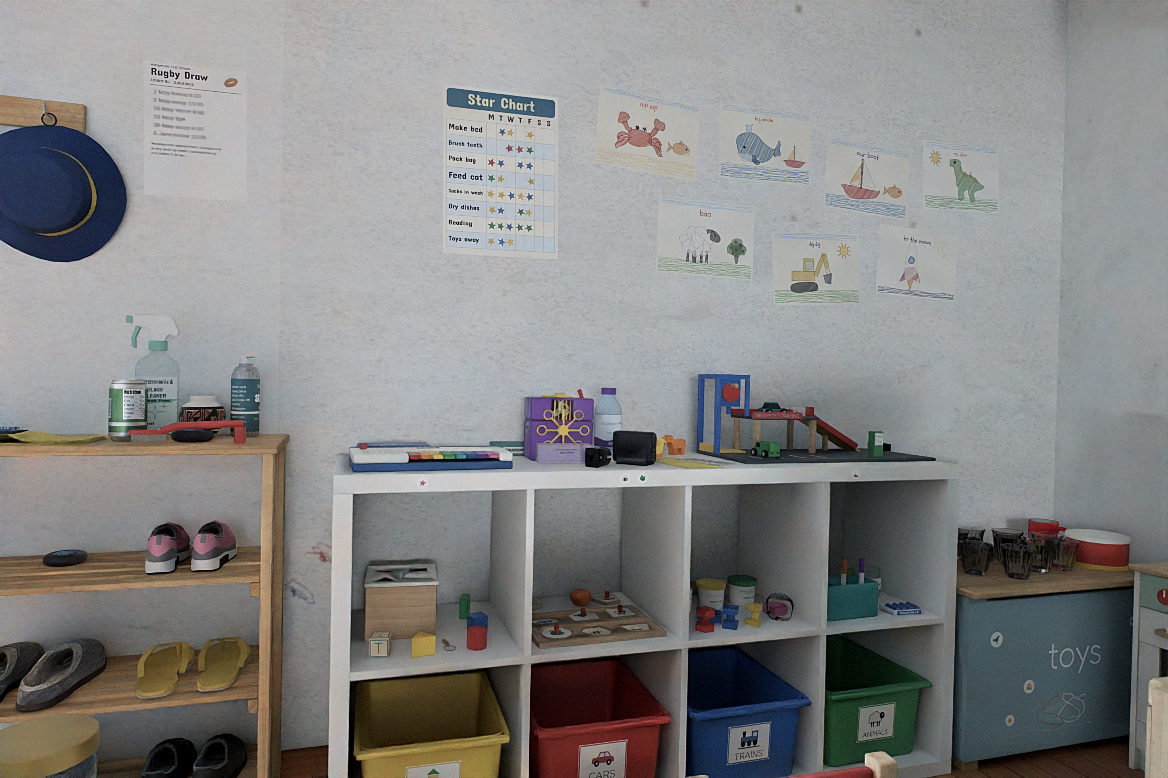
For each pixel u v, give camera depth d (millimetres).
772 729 1695
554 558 1929
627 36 1963
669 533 1672
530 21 1883
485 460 1527
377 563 1795
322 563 1757
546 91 1899
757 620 1710
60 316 1587
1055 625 1898
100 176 1577
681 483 1590
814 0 2133
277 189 1712
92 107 1598
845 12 2165
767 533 1930
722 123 2049
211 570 1456
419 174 1808
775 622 1742
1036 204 2395
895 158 2224
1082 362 2352
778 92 2103
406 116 1796
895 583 1972
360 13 1759
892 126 2222
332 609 1380
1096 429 2304
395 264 1794
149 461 1643
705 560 2061
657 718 1595
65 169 1501
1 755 540
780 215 2112
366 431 1781
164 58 1637
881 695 1795
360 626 1652
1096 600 1939
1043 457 2424
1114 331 2255
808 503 1759
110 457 1620
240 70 1684
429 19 1808
